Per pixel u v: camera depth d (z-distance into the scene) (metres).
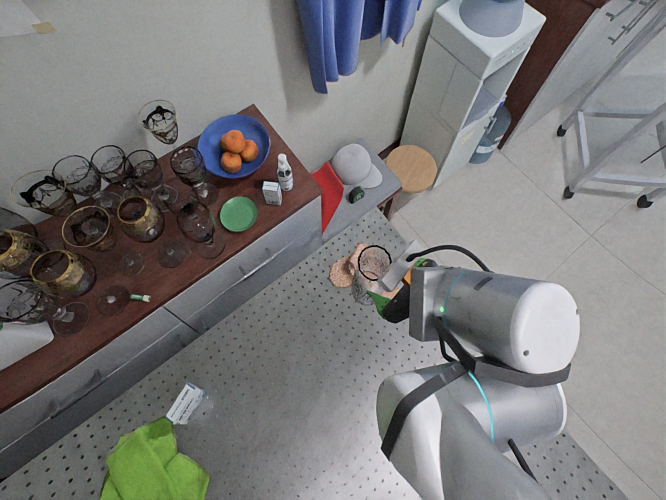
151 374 0.964
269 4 1.063
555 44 1.775
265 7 1.062
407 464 0.379
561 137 2.415
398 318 0.621
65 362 0.918
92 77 0.902
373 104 1.804
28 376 0.907
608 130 2.442
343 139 1.847
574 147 2.386
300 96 1.418
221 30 1.023
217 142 1.164
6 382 0.904
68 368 0.923
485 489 0.327
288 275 1.079
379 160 1.781
